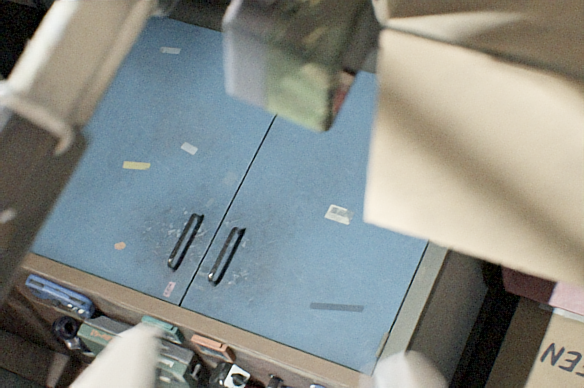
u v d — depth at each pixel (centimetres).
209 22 284.5
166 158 265.6
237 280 248.7
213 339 242.1
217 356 246.5
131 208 261.3
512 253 57.8
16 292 280.3
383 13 54.0
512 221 56.9
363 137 258.8
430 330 259.3
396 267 243.4
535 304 284.0
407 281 241.6
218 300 247.4
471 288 284.8
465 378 297.3
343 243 248.1
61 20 44.7
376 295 241.4
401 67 55.5
